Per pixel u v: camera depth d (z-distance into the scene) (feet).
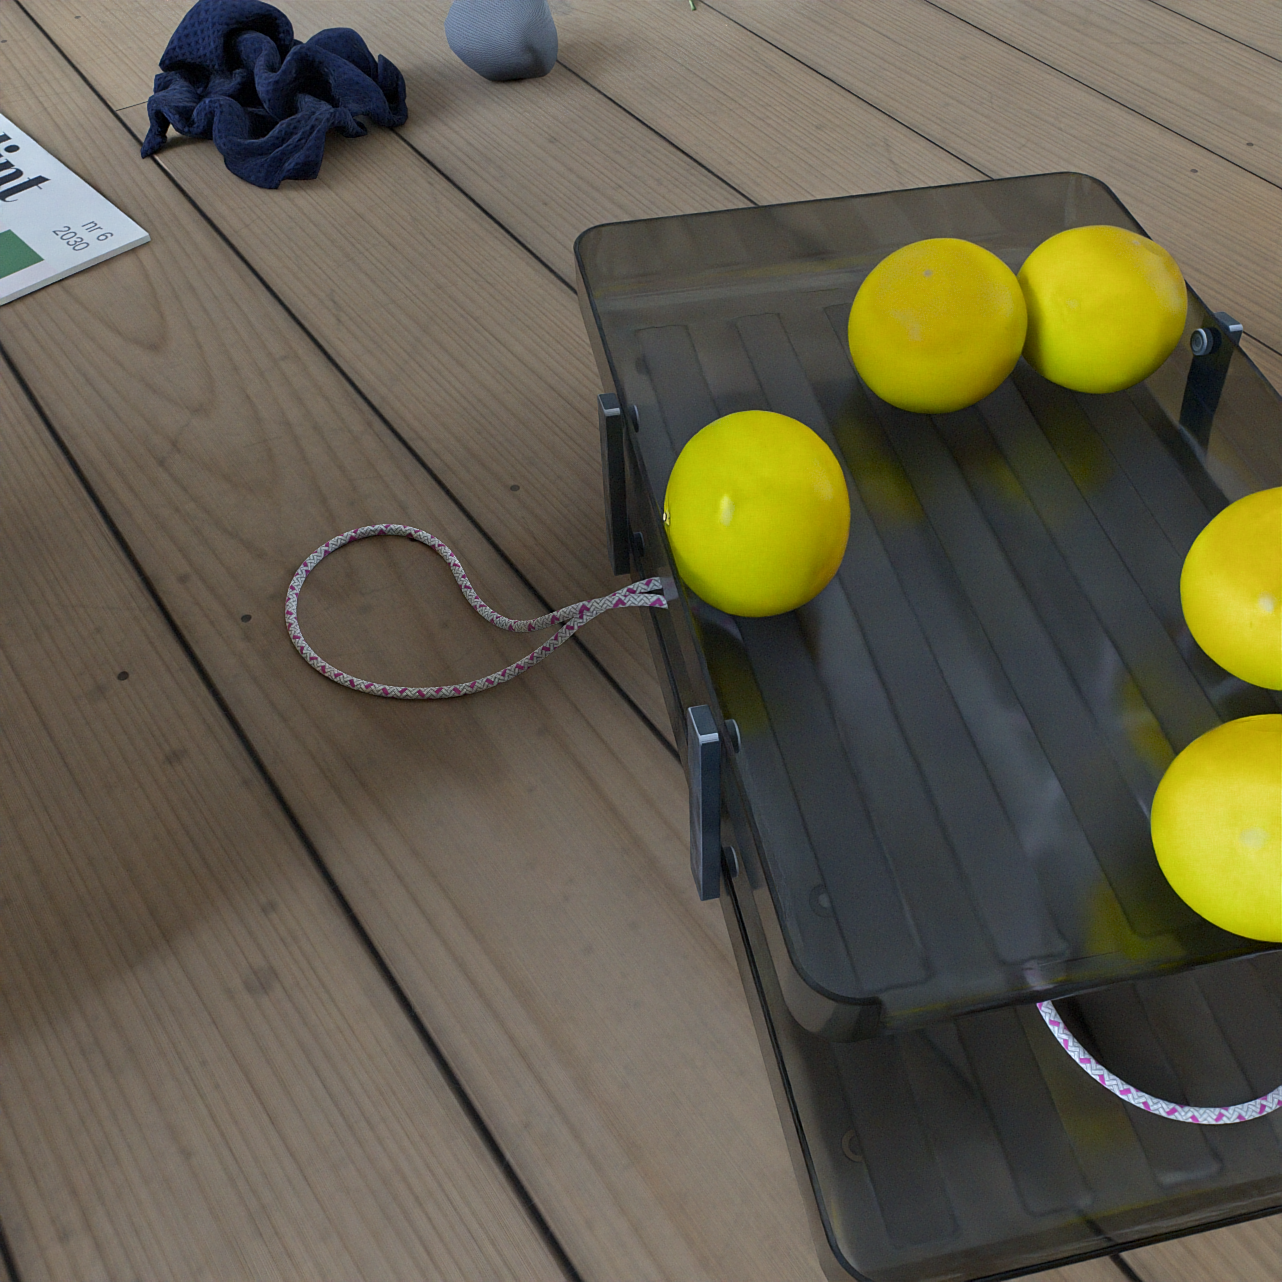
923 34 2.923
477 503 1.923
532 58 2.644
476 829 1.557
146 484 1.945
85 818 1.563
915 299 1.594
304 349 2.160
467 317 2.221
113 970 1.436
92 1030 1.390
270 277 2.293
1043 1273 1.240
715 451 1.362
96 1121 1.327
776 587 1.370
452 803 1.581
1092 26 2.955
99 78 2.762
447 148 2.585
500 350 2.162
